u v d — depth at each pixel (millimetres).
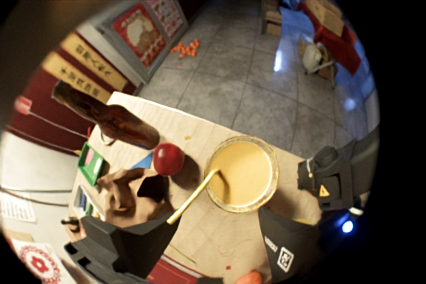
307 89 844
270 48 1156
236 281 101
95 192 325
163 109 325
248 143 113
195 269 160
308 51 695
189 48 1515
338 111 580
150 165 287
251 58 1216
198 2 1795
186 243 196
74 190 372
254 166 104
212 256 165
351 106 431
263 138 938
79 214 297
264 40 1224
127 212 244
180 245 197
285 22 1169
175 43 1753
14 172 263
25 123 549
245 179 104
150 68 1584
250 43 1288
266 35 1236
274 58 1100
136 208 255
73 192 372
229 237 173
